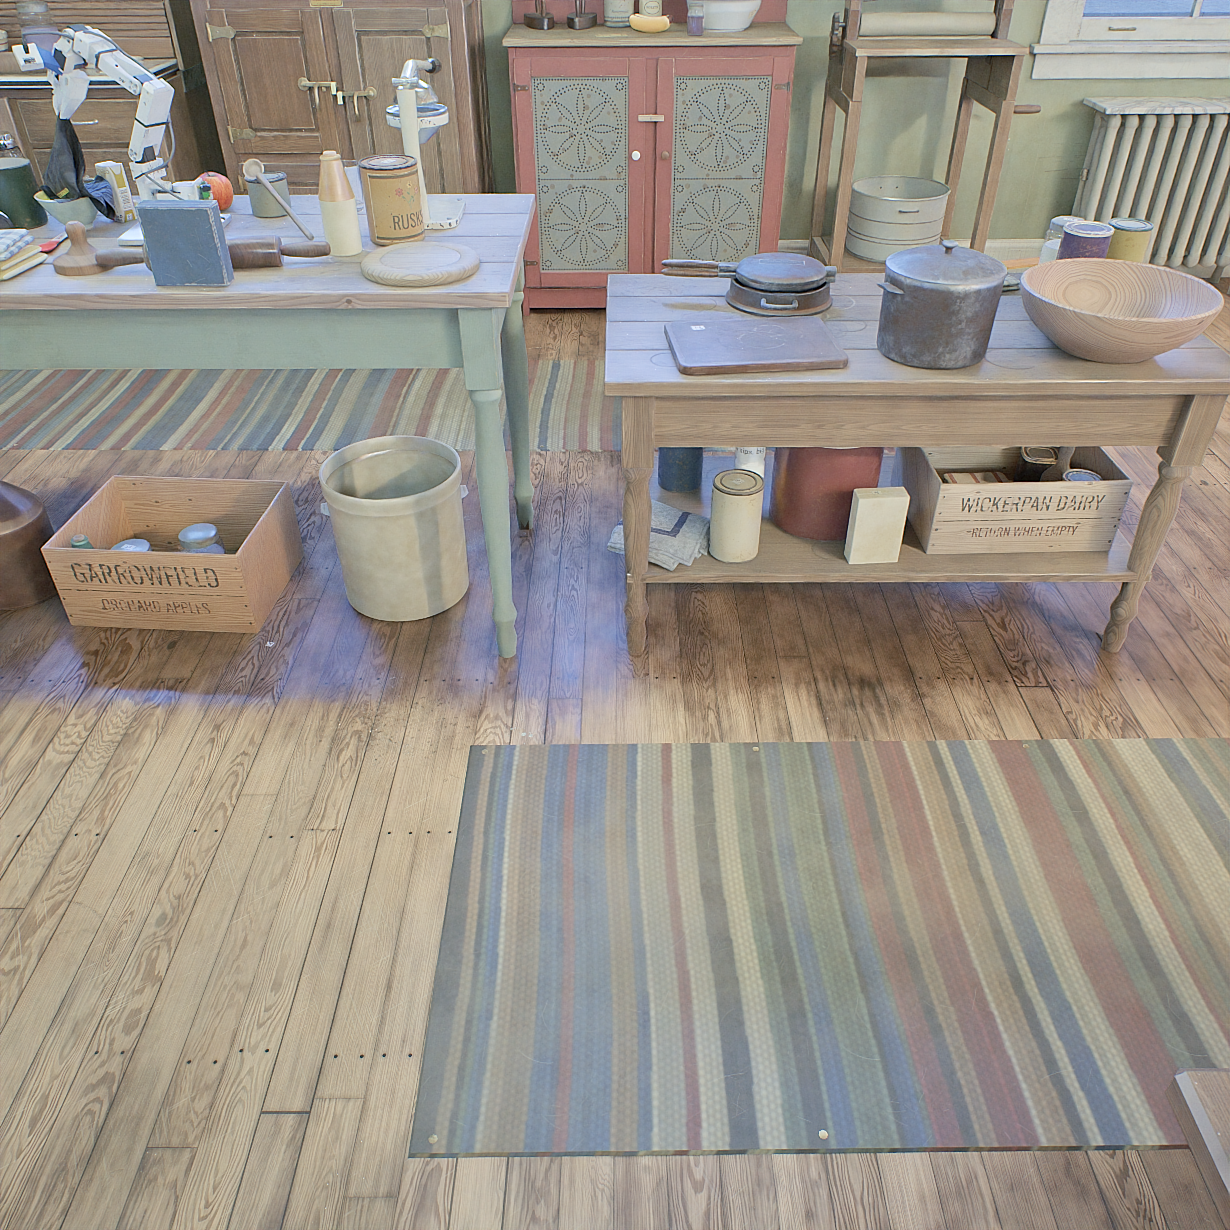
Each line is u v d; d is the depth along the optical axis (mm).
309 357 1743
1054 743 1893
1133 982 1485
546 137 3379
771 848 1693
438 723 1954
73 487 2717
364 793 1806
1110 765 1845
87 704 2004
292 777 1839
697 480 2264
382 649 2141
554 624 2209
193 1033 1433
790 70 3269
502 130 3770
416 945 1549
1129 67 3622
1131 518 2557
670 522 2103
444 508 2116
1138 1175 1270
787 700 2002
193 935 1565
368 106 3253
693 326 1885
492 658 2115
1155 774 1826
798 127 3758
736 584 2330
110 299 1635
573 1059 1393
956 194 3734
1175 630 2180
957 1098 1346
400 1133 1317
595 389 3204
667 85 3279
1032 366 1774
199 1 3096
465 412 3072
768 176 3442
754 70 3253
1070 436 1840
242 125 3281
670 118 3337
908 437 1843
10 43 3326
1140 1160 1285
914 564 2030
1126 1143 1297
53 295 1631
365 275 1674
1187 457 1836
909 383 1729
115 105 3143
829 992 1475
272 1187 1264
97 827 1744
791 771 1838
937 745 1890
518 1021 1440
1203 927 1562
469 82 3225
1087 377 1734
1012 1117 1325
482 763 1858
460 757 1878
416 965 1520
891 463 2377
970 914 1583
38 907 1610
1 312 1699
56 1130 1323
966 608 2249
